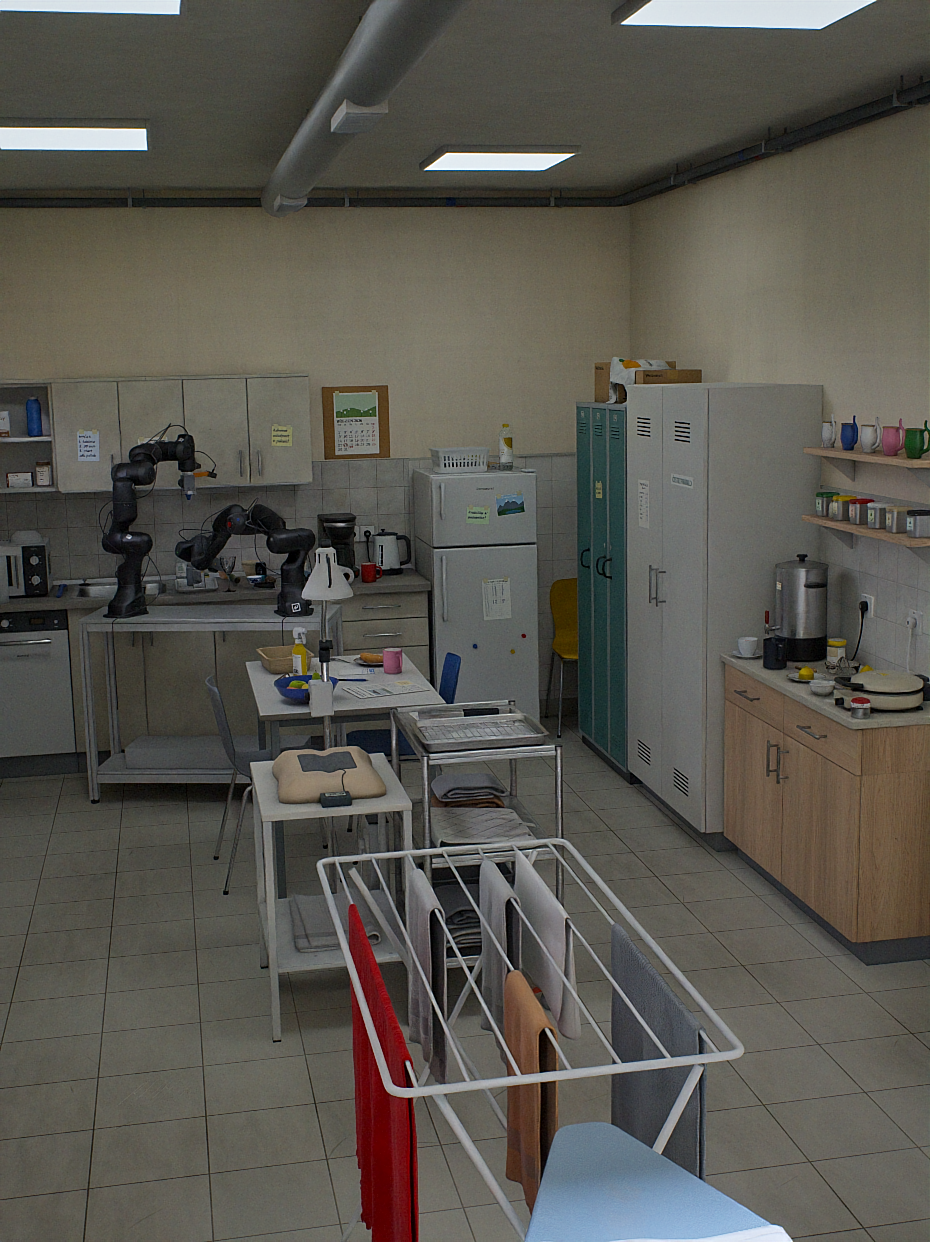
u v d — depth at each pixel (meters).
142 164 6.636
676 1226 1.956
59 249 7.589
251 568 7.854
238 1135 3.963
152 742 7.113
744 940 5.204
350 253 7.880
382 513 8.129
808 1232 3.472
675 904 5.559
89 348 7.697
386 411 8.050
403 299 7.974
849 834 4.905
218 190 7.694
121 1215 3.602
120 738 7.477
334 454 8.033
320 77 4.694
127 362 7.746
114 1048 4.484
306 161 4.969
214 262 7.750
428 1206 3.612
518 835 4.666
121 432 7.467
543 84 4.898
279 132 5.799
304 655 6.025
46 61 4.358
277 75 4.647
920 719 4.840
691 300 7.279
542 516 8.323
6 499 7.726
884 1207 3.566
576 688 8.529
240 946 5.248
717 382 6.998
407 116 5.483
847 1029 4.505
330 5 3.748
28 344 7.635
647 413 6.477
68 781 7.384
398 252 7.929
